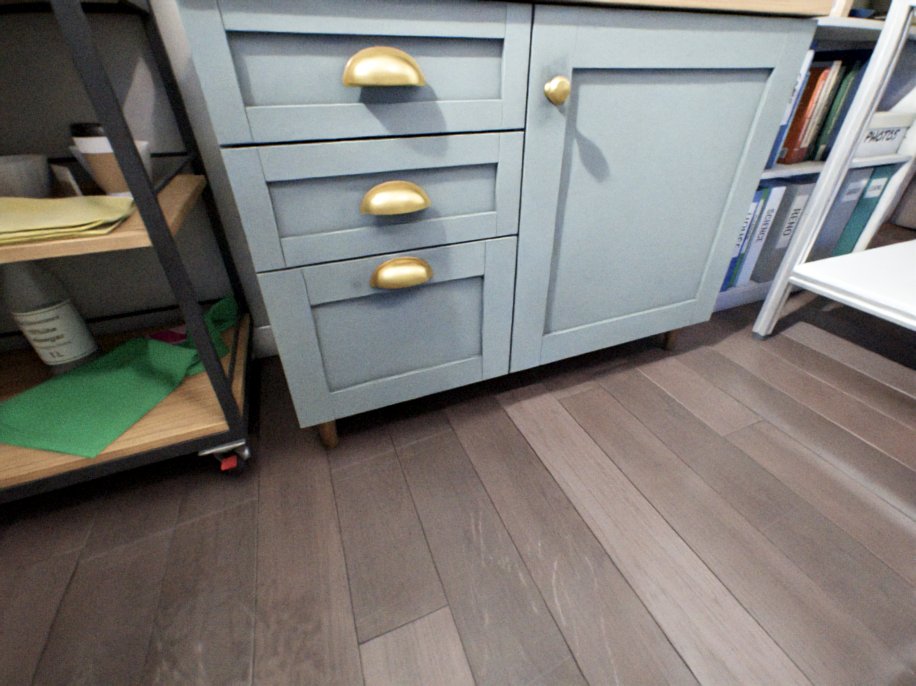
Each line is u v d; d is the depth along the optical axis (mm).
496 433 852
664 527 670
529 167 634
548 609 569
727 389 964
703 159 769
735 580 599
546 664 516
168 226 525
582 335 869
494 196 645
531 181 647
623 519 683
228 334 909
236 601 581
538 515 691
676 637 539
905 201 1970
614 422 875
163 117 788
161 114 785
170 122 795
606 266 809
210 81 443
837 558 627
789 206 1152
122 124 449
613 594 584
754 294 1320
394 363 729
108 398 723
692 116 712
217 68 440
